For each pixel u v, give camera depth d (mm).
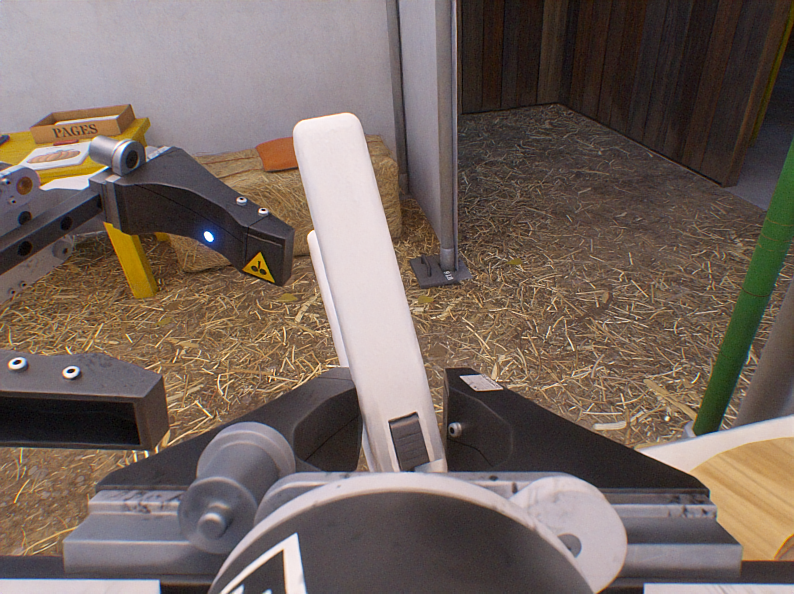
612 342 1585
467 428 145
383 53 2298
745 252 1968
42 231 200
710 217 2220
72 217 213
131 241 1839
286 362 1602
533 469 101
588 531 70
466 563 51
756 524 292
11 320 1893
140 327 1806
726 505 303
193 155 2357
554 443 113
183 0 2048
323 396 142
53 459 1340
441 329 1691
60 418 157
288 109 2336
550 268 1960
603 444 113
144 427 150
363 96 2376
